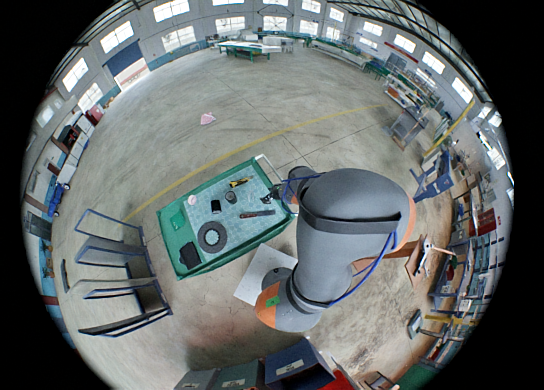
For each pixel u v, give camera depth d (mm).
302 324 293
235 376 626
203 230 847
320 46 5703
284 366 676
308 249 172
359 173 148
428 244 544
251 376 608
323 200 150
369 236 128
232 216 892
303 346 904
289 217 892
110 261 986
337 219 138
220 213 899
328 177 165
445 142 1527
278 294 310
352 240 136
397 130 2327
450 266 883
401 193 130
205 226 856
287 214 899
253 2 4621
